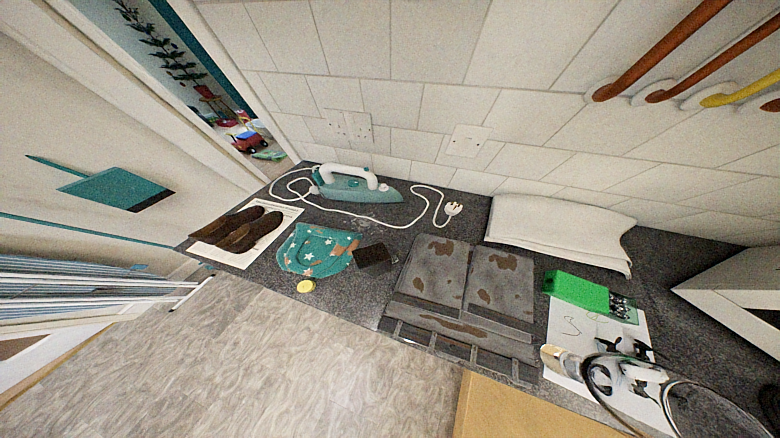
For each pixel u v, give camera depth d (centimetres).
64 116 63.1
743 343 28.4
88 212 76.3
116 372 90.6
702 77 17.7
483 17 21.2
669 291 33.7
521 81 25.5
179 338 99.8
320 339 98.6
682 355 27.5
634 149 29.0
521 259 32.3
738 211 33.0
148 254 100.0
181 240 111.3
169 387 86.7
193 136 90.8
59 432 77.8
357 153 52.1
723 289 27.4
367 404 82.1
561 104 26.5
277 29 29.0
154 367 91.7
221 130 278.5
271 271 37.4
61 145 64.9
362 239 42.3
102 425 78.9
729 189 30.1
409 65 27.9
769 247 35.0
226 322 104.7
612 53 20.6
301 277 36.4
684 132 25.1
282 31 29.0
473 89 28.2
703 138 25.1
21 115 57.0
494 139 34.9
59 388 87.0
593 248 35.2
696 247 39.8
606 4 17.9
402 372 89.2
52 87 59.3
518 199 42.3
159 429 77.9
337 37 27.5
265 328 102.4
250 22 29.3
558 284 32.2
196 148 93.9
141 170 84.4
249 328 102.5
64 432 77.7
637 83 22.2
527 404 47.3
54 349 91.2
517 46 22.5
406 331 26.4
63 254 75.2
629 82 19.4
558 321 30.7
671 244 40.4
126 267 94.3
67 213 71.9
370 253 21.6
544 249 35.8
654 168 30.7
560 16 19.4
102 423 79.3
